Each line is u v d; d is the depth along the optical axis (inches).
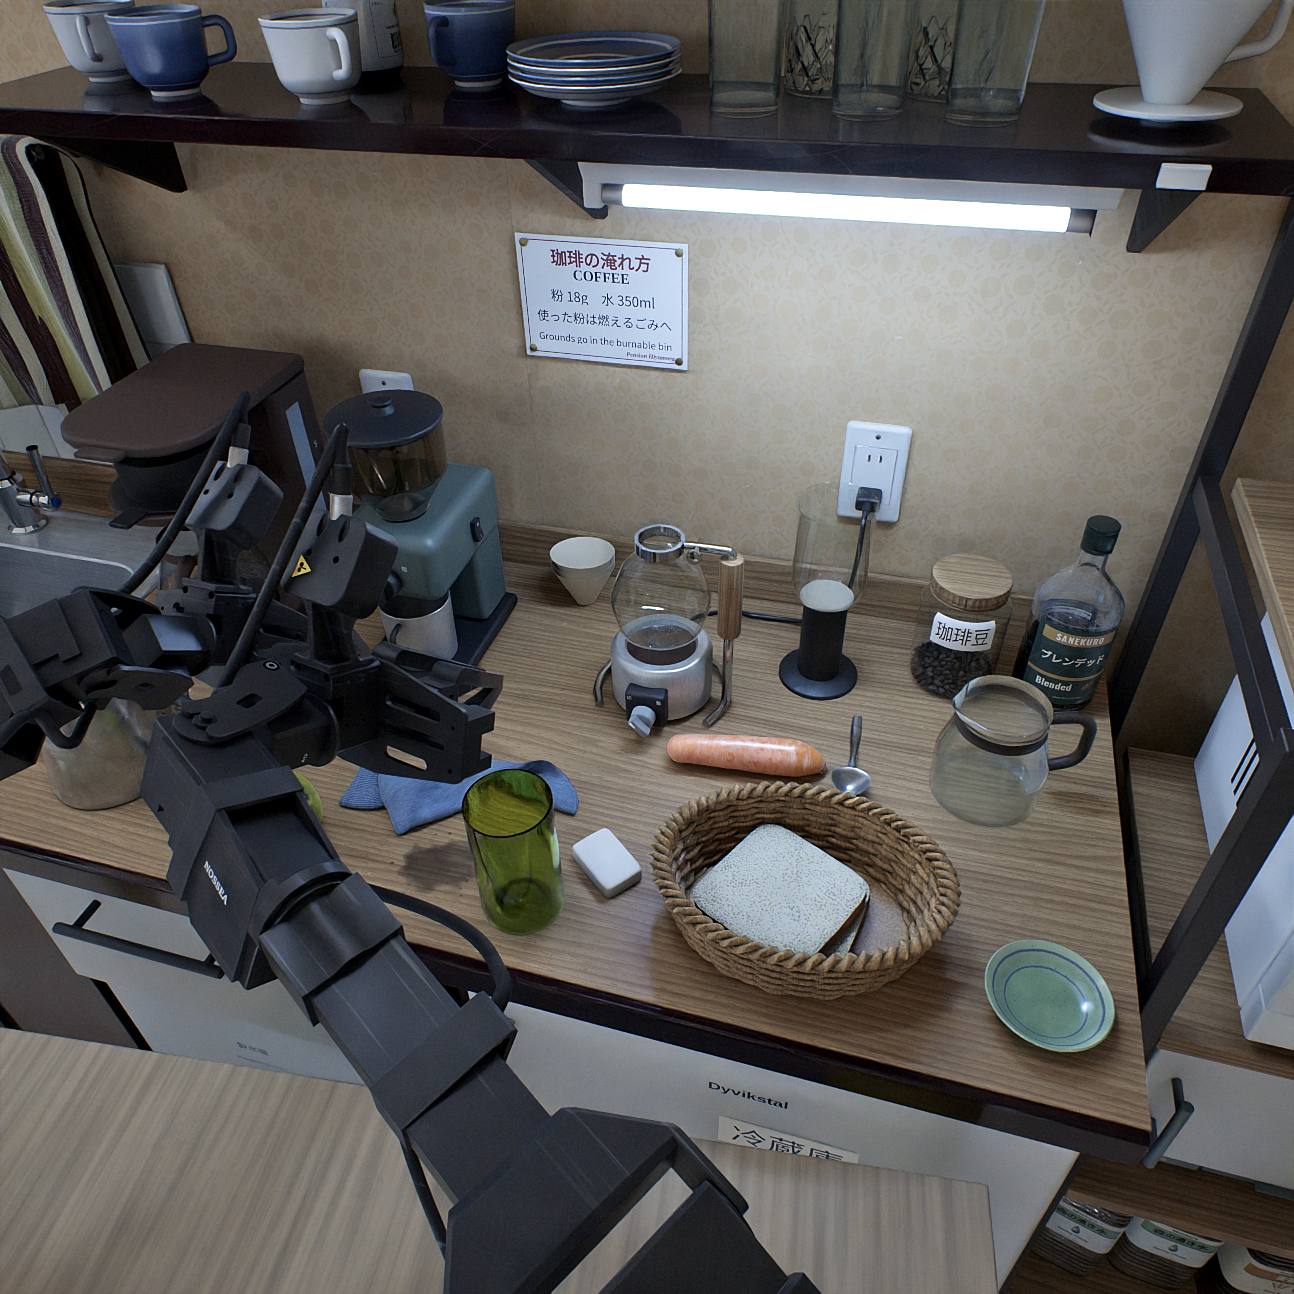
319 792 39.78
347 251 44.17
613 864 35.83
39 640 20.33
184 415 39.79
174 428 38.92
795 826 36.18
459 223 41.85
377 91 34.44
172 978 43.90
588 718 42.70
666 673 40.53
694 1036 31.89
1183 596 43.08
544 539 50.43
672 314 41.38
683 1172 14.00
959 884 32.13
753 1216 29.04
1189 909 30.91
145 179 41.90
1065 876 35.68
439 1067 14.05
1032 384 39.23
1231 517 40.30
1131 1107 29.24
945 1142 32.88
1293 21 30.17
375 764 21.49
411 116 31.19
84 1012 52.85
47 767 38.91
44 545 54.31
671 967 33.24
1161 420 38.68
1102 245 35.46
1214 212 33.85
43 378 49.71
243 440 23.86
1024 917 34.39
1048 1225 50.36
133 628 22.53
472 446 48.90
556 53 32.96
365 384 48.01
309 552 19.80
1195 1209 42.17
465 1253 12.39
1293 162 24.66
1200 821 41.94
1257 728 28.36
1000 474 41.97
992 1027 31.29
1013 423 40.43
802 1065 31.11
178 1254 28.66
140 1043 53.05
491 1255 12.37
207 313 48.44
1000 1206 34.54
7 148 41.78
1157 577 41.38
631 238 40.15
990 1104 29.48
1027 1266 52.48
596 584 47.42
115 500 41.14
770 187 29.42
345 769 40.73
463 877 36.31
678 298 40.87
